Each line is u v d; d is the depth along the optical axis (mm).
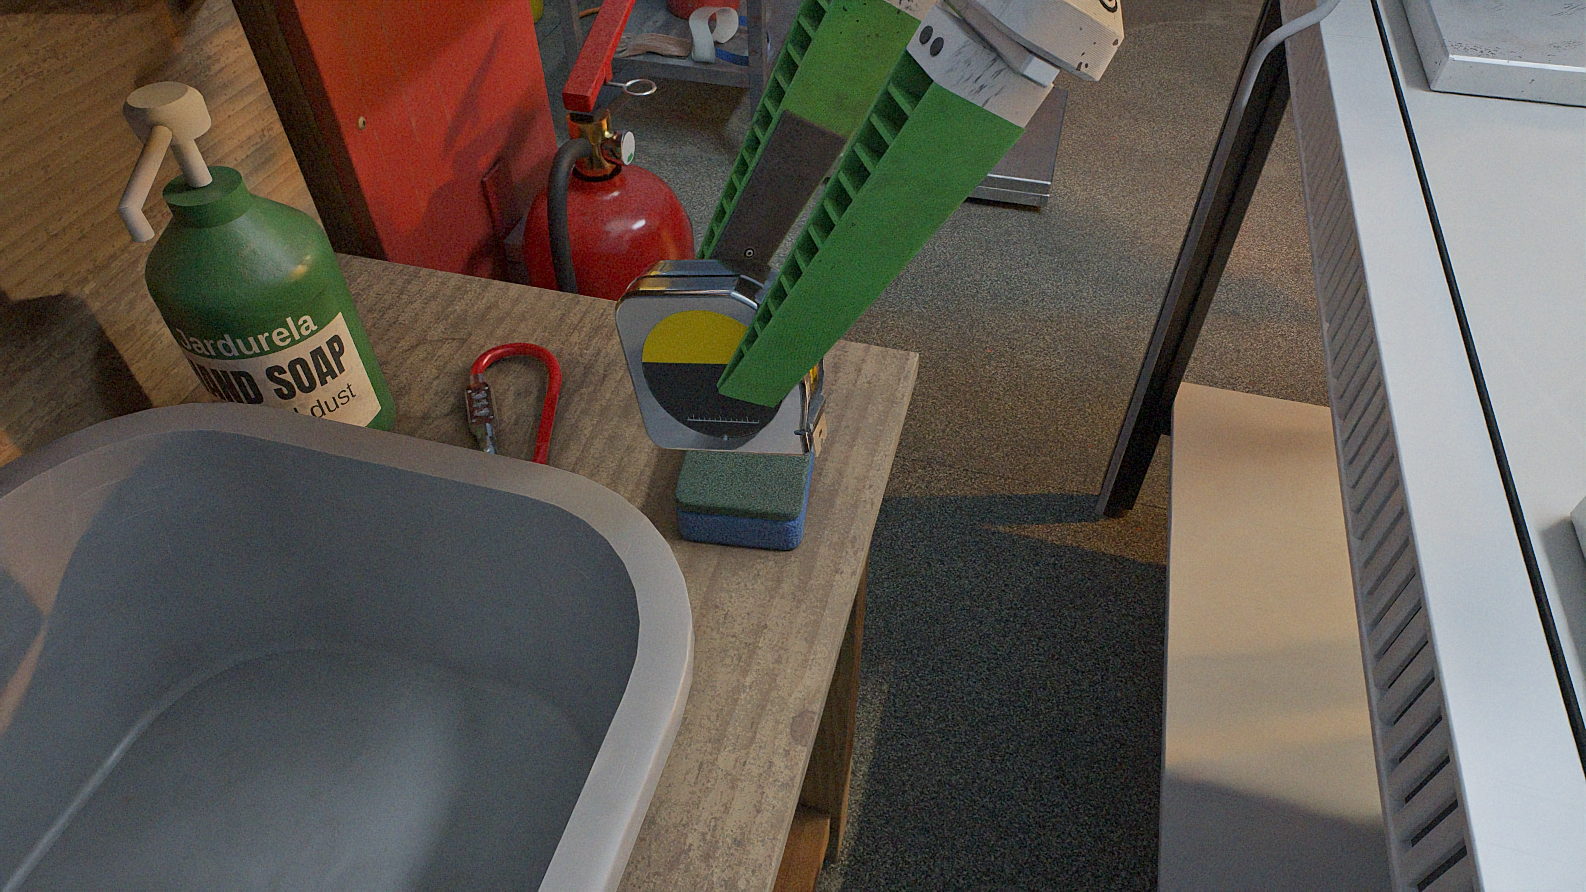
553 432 574
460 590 424
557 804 417
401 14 684
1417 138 460
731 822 414
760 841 409
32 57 470
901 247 276
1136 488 1402
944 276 1863
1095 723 1231
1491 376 349
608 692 396
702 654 470
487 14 784
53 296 503
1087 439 1567
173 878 398
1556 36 489
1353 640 1033
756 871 400
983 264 1888
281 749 436
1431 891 256
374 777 426
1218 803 915
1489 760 254
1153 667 1285
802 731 442
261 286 462
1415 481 320
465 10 755
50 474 394
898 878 1104
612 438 570
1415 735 285
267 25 606
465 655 450
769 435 340
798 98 306
